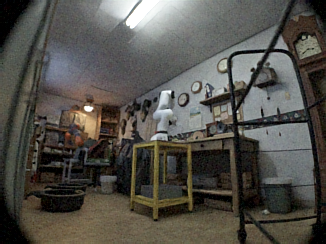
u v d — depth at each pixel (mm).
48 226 970
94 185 3126
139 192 2316
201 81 2783
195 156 2585
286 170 1627
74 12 1813
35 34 320
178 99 3063
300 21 1484
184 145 1662
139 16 1887
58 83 3561
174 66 2996
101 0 1690
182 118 2962
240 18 1923
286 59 1809
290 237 824
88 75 3278
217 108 2431
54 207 1304
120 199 2101
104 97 4367
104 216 1341
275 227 1026
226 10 1825
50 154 3660
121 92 4075
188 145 1702
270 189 1437
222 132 1601
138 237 954
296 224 1015
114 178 2537
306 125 1559
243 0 1672
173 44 2438
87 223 1135
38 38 340
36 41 329
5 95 206
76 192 1573
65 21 1932
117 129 4908
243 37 2243
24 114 565
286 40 1611
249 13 1836
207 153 2062
